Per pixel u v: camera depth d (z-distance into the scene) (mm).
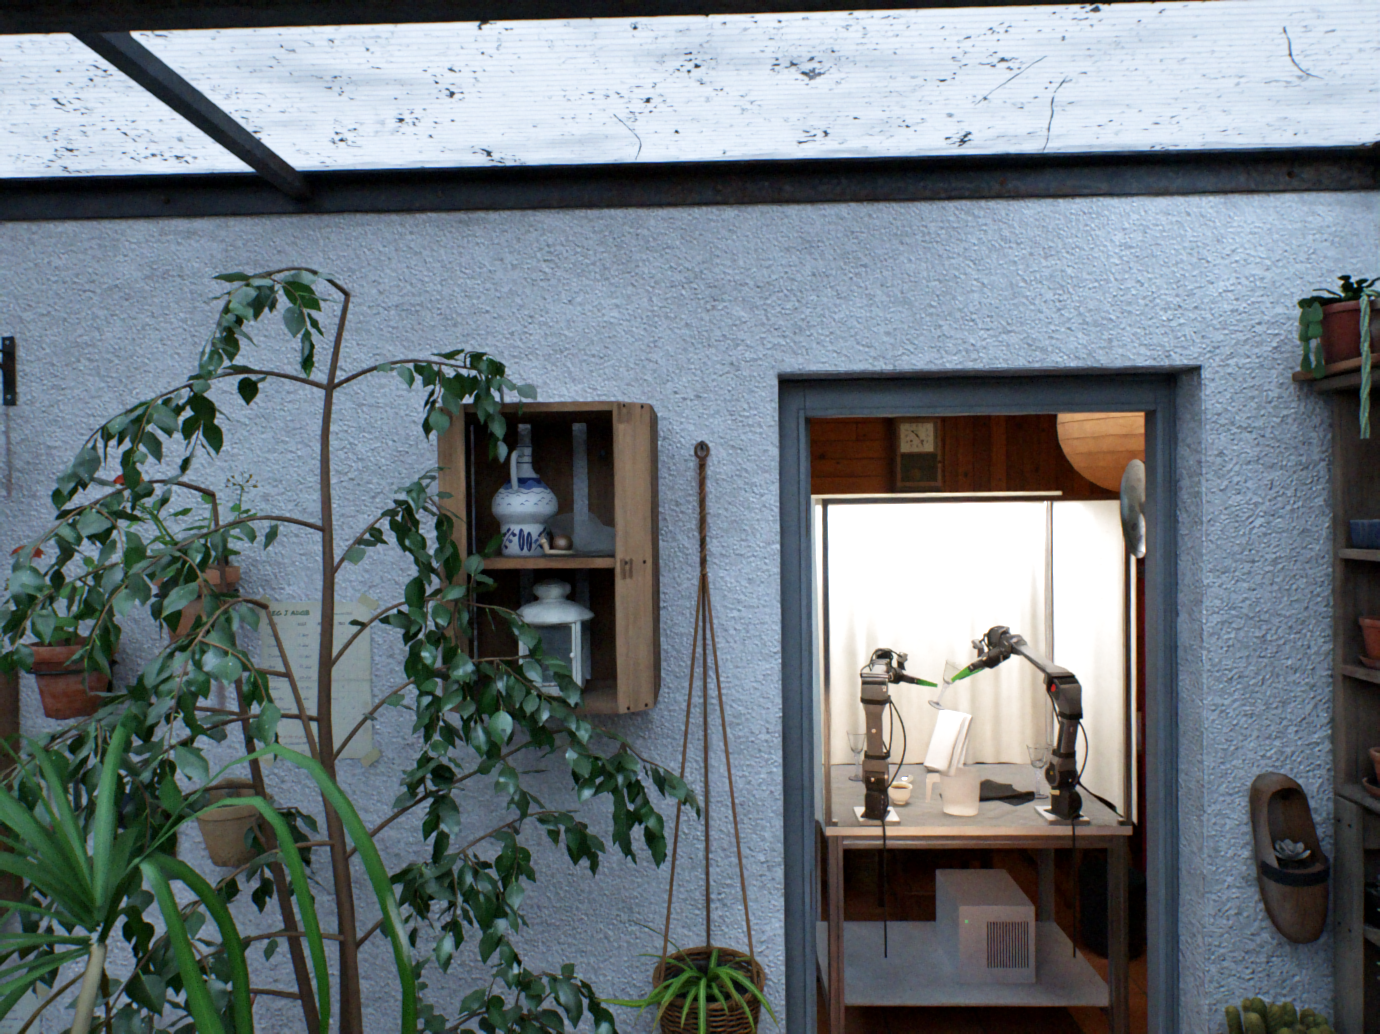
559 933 1682
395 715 1686
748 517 1661
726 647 1667
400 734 1685
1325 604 1635
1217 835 1647
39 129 1443
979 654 3171
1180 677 1729
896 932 3305
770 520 1661
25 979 857
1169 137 1536
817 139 1525
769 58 1246
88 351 1689
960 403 1744
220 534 1178
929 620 3452
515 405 1442
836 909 2808
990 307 1642
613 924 1679
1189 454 1688
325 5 985
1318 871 1548
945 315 1645
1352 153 1595
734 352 1657
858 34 1186
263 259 1679
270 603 1685
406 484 1678
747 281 1653
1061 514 3334
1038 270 1640
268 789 1695
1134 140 1547
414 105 1376
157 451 1207
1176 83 1337
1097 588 3030
